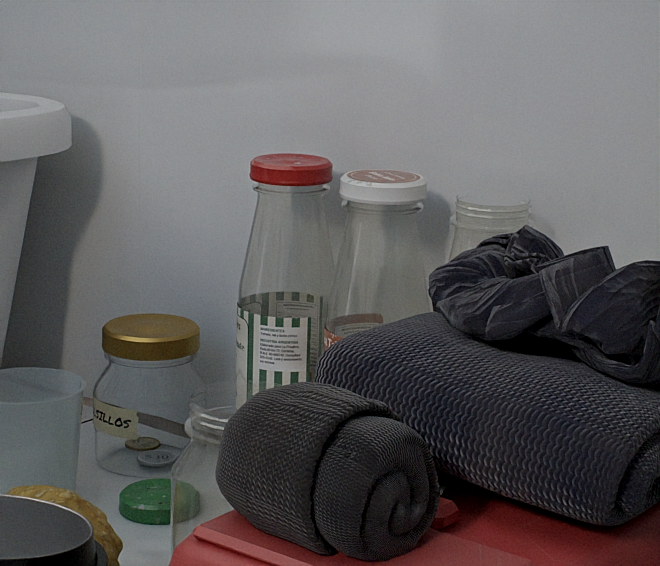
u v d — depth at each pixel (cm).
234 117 99.2
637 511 58.2
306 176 89.0
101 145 106.8
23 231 103.7
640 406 58.9
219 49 98.9
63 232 110.6
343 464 54.9
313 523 55.8
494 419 59.4
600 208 84.6
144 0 102.0
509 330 61.9
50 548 70.7
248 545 56.9
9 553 71.2
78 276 110.5
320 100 94.8
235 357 102.7
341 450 55.5
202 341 104.3
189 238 103.3
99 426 98.9
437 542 57.5
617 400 59.0
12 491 77.4
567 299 60.8
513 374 60.9
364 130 93.2
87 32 105.7
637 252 83.7
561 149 85.4
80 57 106.5
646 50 81.4
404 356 62.6
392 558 56.0
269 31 96.2
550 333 62.2
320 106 94.9
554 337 62.4
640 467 57.7
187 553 58.0
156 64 102.4
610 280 59.9
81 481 97.8
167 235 104.5
